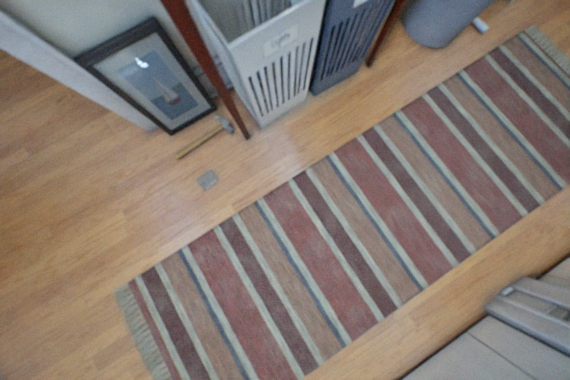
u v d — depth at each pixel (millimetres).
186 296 658
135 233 701
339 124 753
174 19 279
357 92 773
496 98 752
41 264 690
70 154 754
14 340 651
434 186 702
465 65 783
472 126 735
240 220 696
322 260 668
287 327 637
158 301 657
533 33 795
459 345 593
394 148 727
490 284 651
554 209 686
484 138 727
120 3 418
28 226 712
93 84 508
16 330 656
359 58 693
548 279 617
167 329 643
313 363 619
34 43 387
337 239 679
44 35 397
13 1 342
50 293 673
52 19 385
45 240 703
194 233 697
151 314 651
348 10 456
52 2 367
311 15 410
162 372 624
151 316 650
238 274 666
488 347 548
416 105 753
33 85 807
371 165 719
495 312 606
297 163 731
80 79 483
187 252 681
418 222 682
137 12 446
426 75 779
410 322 637
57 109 787
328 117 758
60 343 647
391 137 735
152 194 723
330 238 680
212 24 365
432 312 640
